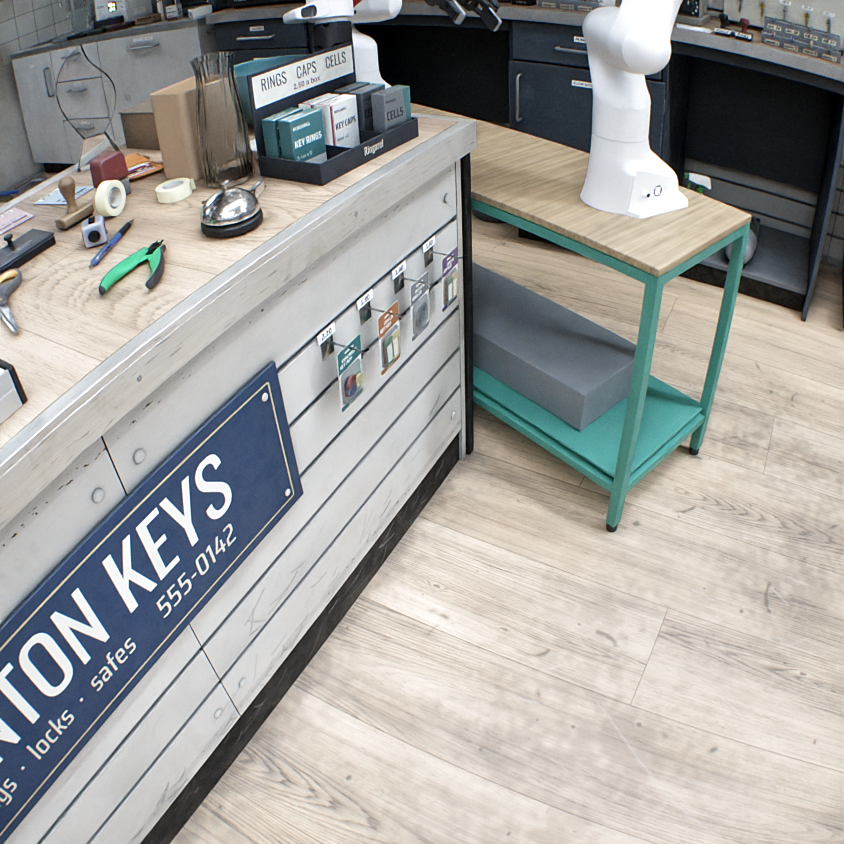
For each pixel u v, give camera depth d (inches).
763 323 83.82
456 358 59.43
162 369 28.11
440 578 57.33
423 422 57.16
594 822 40.56
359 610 55.23
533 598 55.27
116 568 29.93
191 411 32.49
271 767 44.85
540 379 62.04
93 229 33.88
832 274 94.19
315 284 38.55
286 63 37.95
